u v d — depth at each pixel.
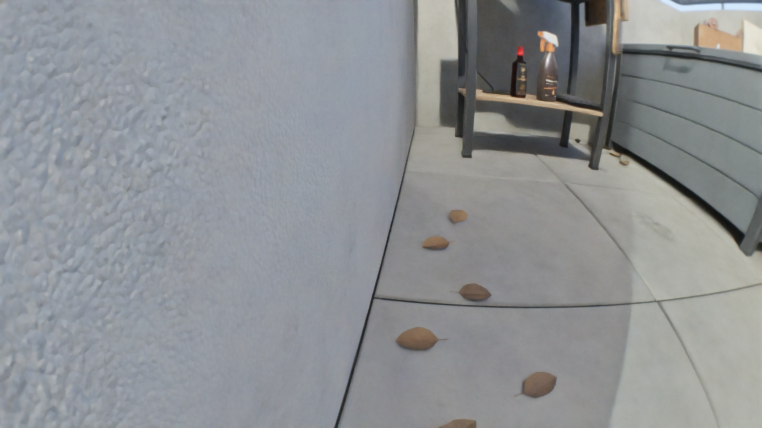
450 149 1.018
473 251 0.476
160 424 0.050
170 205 0.063
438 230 0.542
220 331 0.083
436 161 0.900
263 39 0.096
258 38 0.092
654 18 0.762
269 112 0.109
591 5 0.731
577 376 0.237
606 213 0.559
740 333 0.159
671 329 0.241
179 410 0.059
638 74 0.792
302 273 0.153
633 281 0.349
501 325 0.329
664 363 0.202
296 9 0.116
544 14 0.976
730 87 0.313
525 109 1.220
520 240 0.494
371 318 0.359
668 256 0.381
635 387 0.195
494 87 1.210
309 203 0.159
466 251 0.477
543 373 0.249
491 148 1.031
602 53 0.971
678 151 0.613
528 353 0.283
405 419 0.232
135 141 0.050
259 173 0.106
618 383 0.209
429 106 1.327
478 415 0.226
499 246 0.483
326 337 0.200
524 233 0.513
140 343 0.051
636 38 0.862
